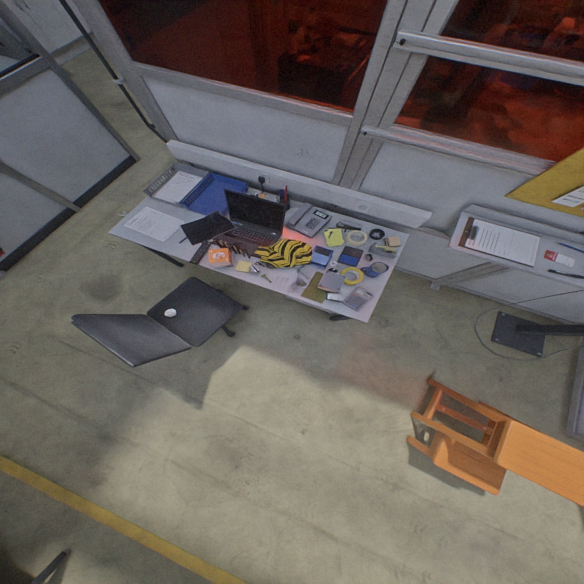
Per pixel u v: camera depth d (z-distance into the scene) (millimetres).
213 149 1213
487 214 953
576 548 1288
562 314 1617
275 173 1147
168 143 1219
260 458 1430
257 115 909
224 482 1383
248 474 1399
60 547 1269
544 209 863
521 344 1695
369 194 1123
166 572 1237
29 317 1746
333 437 1475
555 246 924
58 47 2857
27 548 1267
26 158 1635
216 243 1091
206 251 1163
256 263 1141
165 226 1216
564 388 1596
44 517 1316
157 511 1330
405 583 1230
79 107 1740
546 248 920
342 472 1407
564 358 1672
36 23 2617
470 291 1758
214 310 1327
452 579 1237
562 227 912
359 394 1570
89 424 1489
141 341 953
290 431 1485
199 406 1534
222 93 855
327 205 1317
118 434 1470
